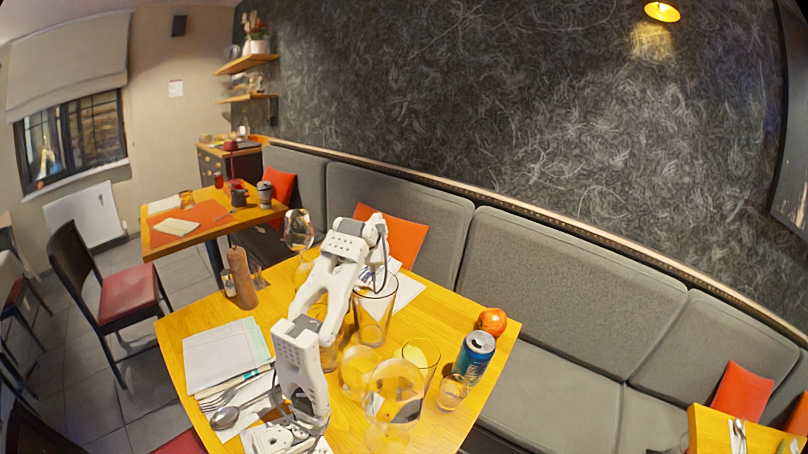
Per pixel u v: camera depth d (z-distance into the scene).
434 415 0.406
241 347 0.470
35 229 0.885
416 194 1.050
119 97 1.422
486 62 0.850
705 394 0.421
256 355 0.464
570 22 0.604
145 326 1.154
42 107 0.644
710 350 0.424
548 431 0.584
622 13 0.472
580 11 0.563
